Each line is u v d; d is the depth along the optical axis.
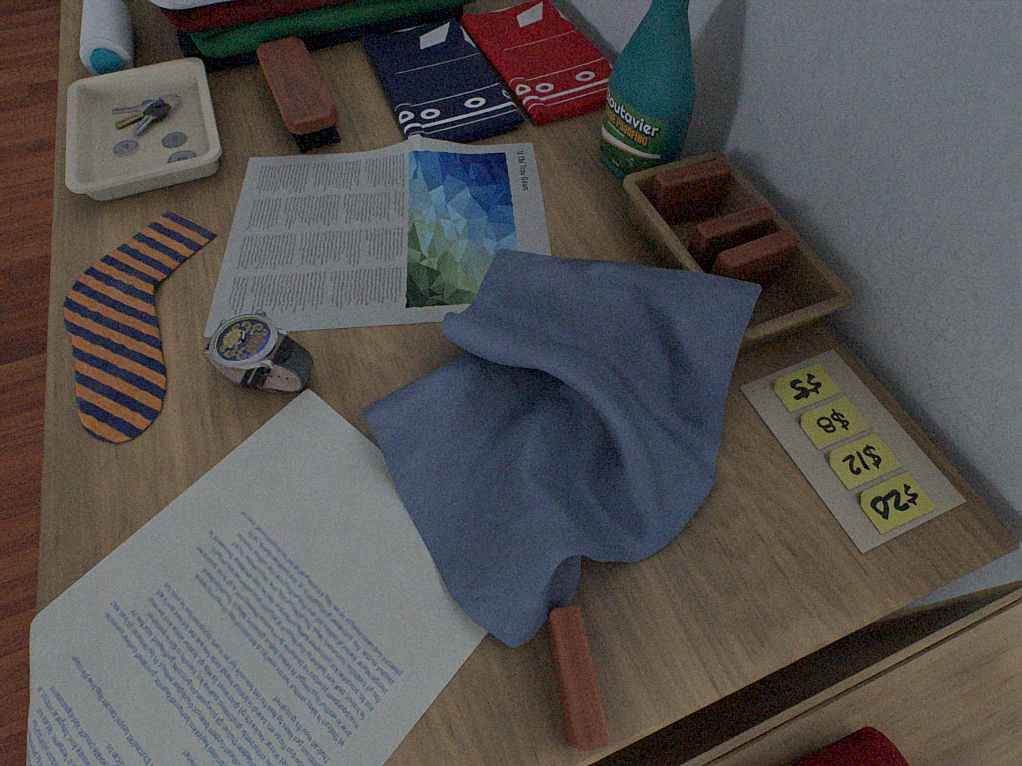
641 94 0.442
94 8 0.594
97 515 0.354
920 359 0.386
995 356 0.337
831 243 0.425
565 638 0.270
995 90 0.292
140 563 0.338
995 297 0.326
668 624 0.319
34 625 0.320
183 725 0.294
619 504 0.338
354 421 0.388
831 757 0.362
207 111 0.534
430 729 0.293
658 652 0.312
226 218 0.493
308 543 0.343
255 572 0.335
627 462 0.327
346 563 0.337
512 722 0.295
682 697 0.300
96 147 0.537
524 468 0.323
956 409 0.373
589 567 0.336
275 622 0.320
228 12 0.575
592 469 0.354
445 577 0.325
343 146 0.545
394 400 0.363
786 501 0.357
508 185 0.514
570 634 0.271
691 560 0.338
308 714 0.296
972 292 0.338
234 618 0.321
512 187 0.512
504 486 0.327
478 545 0.319
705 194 0.458
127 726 0.294
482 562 0.308
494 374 0.389
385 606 0.324
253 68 0.616
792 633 0.316
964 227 0.329
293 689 0.302
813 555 0.339
